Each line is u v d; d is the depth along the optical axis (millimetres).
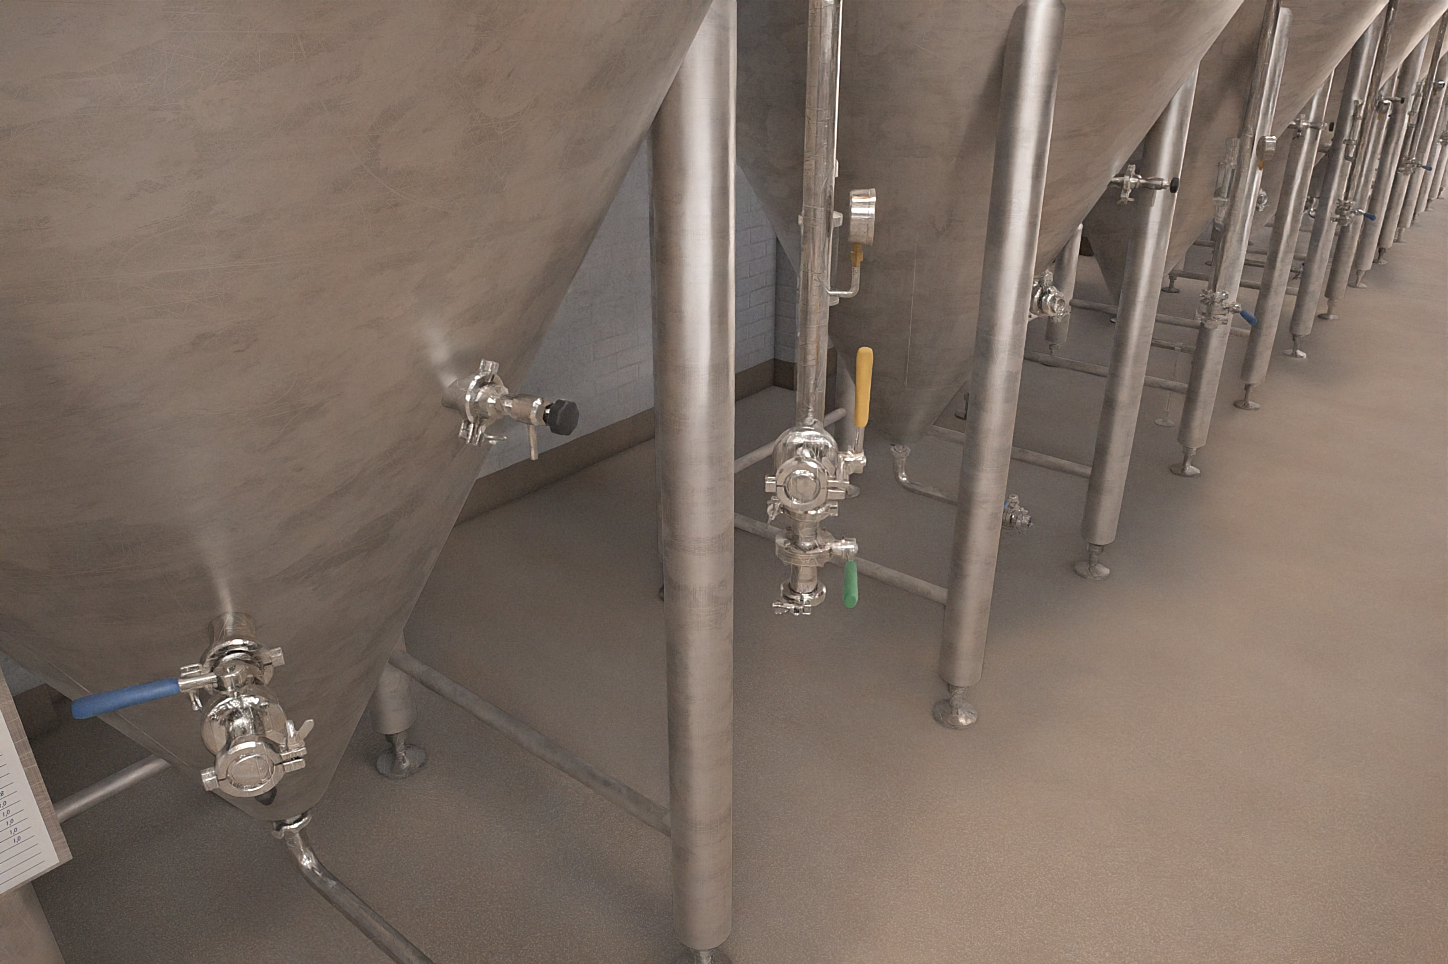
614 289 4191
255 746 971
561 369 4079
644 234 4241
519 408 1103
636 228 4194
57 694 2855
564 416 1081
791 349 5143
